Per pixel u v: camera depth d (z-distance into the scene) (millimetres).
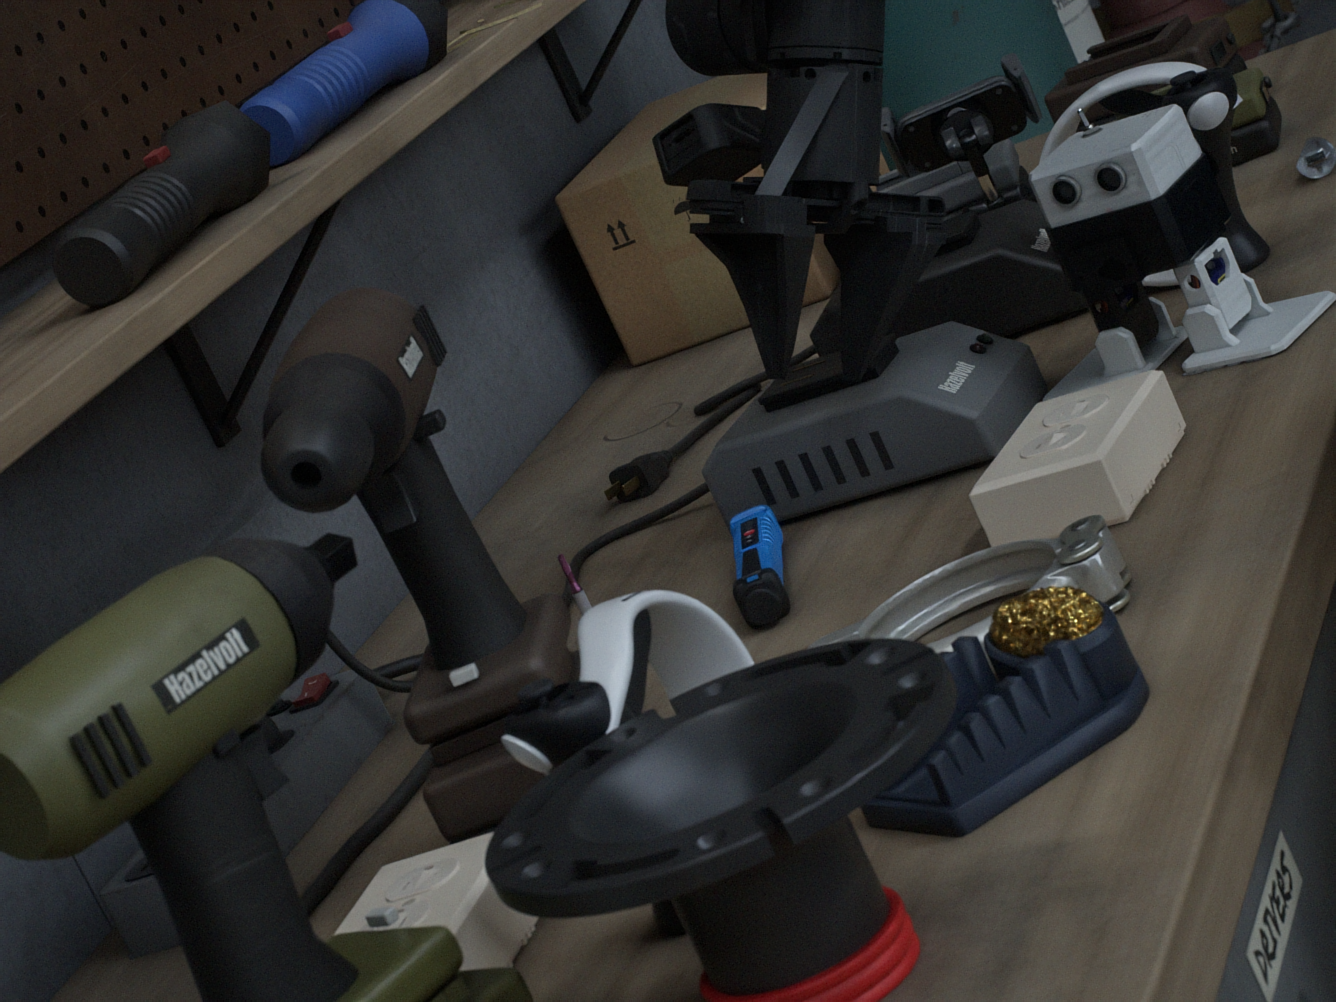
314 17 2073
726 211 1648
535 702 1307
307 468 1353
